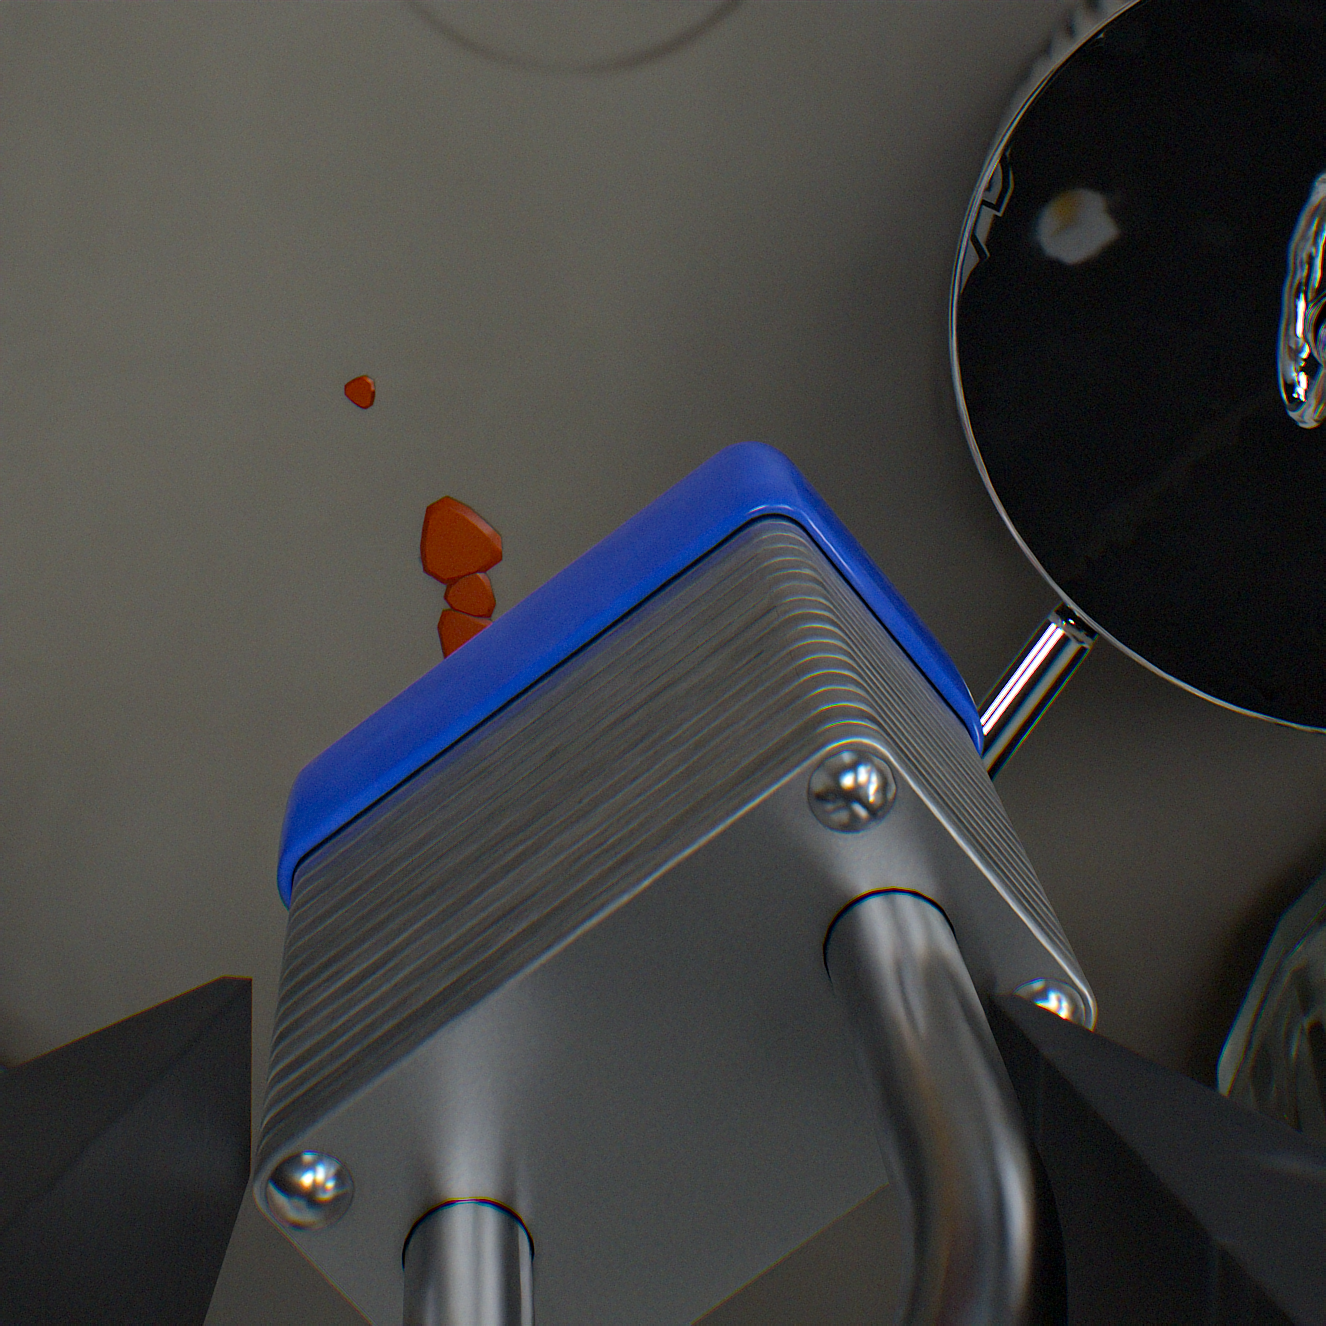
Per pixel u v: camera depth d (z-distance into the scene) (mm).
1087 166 202
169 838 291
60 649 292
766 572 117
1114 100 201
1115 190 202
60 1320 76
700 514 126
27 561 292
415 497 277
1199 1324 73
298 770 285
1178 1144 81
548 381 271
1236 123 199
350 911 116
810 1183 103
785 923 100
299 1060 106
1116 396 205
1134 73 200
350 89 274
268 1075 108
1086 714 258
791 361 263
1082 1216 86
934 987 92
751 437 265
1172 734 256
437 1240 100
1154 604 204
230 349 282
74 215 285
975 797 111
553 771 114
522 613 132
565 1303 103
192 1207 92
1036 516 205
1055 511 205
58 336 288
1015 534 206
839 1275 273
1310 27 196
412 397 276
